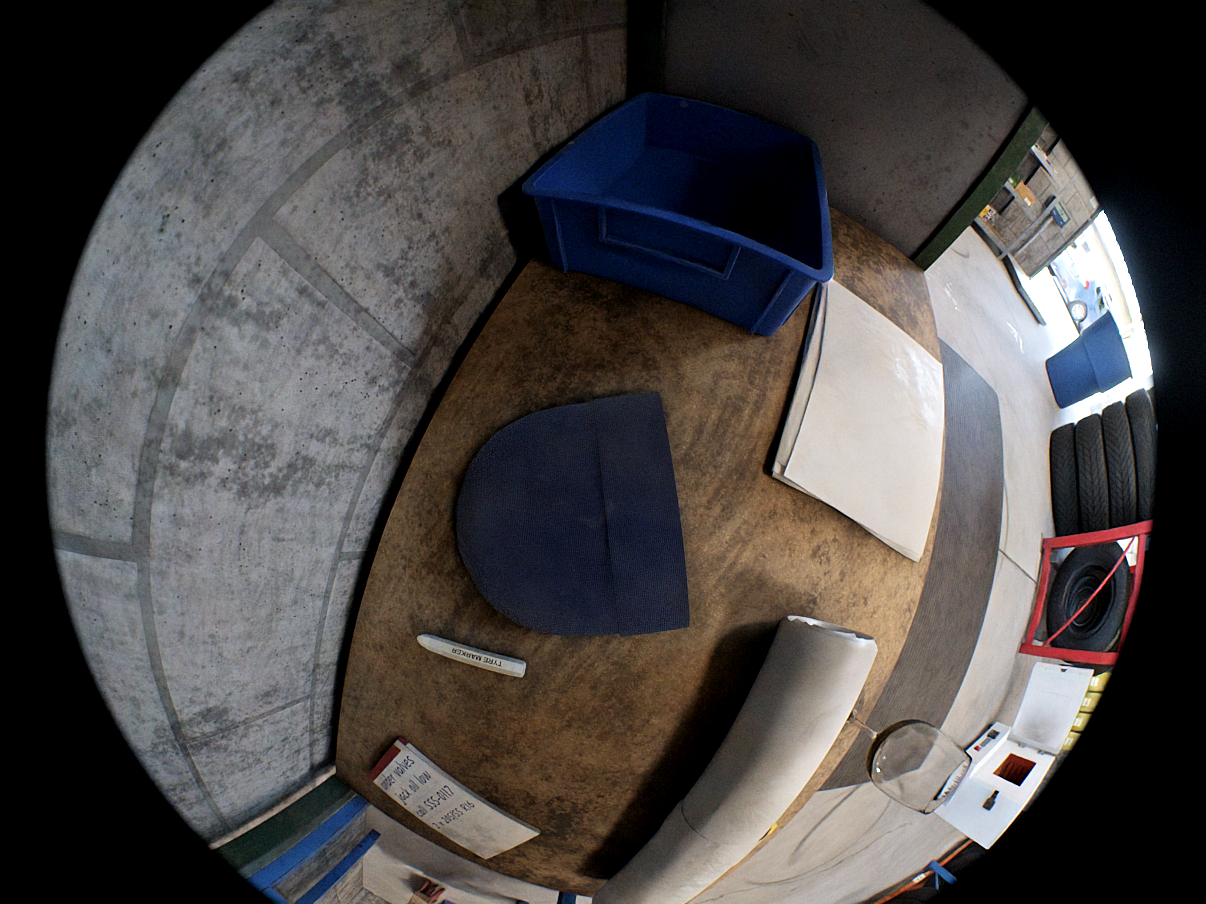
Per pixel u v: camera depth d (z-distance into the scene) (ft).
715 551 0.903
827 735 0.453
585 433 0.937
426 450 1.008
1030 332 1.793
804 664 0.574
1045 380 1.585
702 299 1.006
